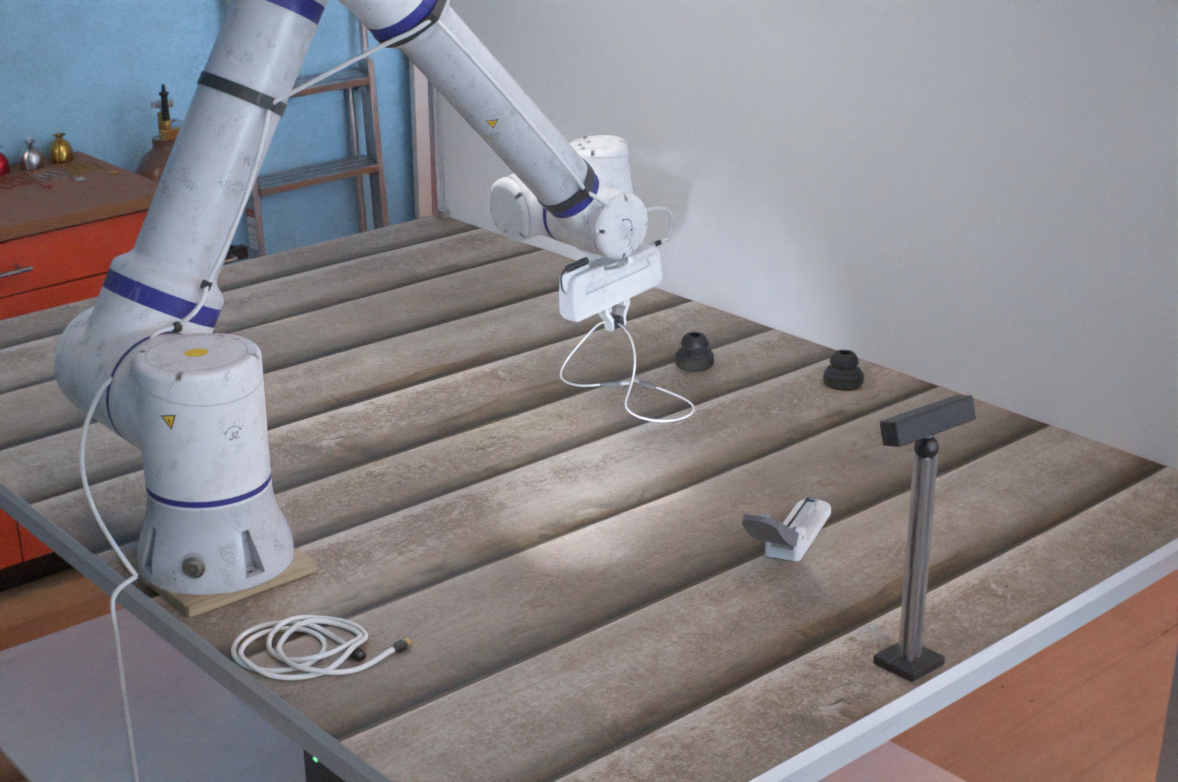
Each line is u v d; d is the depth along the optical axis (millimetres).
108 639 3363
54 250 3797
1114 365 2520
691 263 3171
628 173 2685
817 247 2921
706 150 3066
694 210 3129
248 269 3398
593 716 1903
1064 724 3458
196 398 2060
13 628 3864
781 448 2571
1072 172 2491
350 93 4760
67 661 3284
